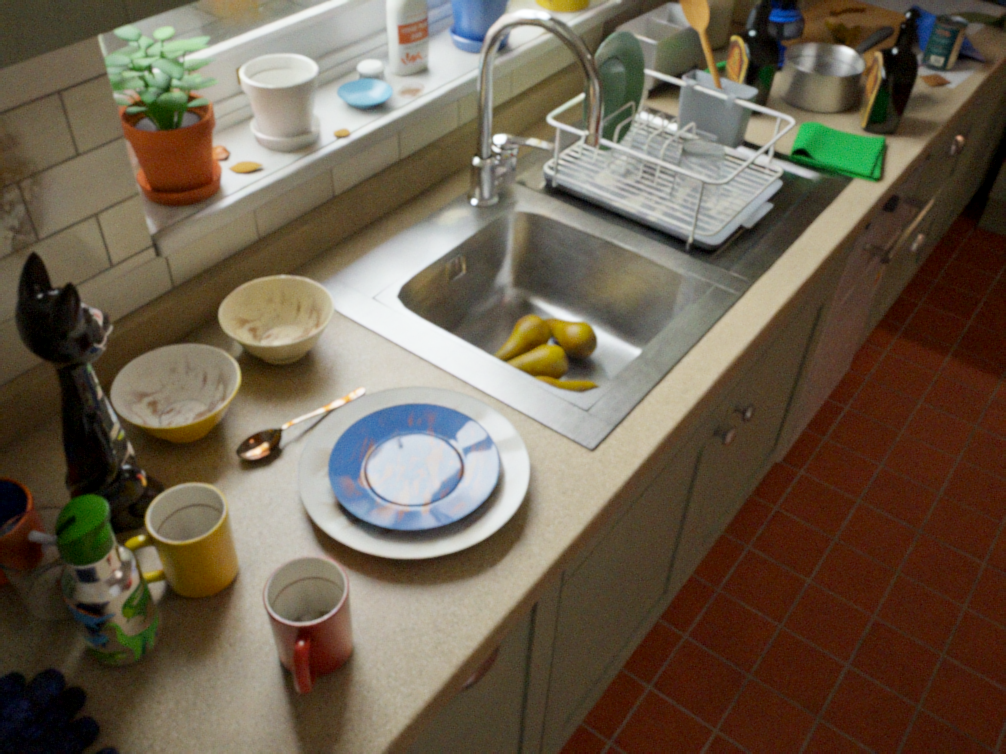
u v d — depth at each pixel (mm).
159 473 1100
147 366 1155
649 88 1858
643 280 1482
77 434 940
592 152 1706
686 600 2070
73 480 975
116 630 872
